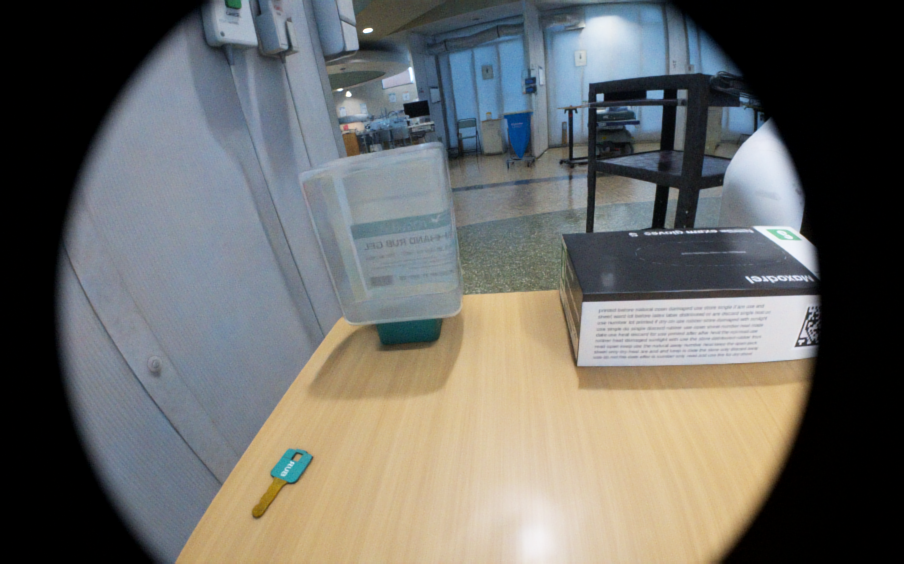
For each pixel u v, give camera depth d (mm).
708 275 225
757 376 219
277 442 244
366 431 242
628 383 241
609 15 5591
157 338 306
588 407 229
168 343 318
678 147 5248
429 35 7069
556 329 312
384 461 218
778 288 197
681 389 226
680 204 1249
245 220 436
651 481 175
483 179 5170
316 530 182
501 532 168
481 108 7560
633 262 260
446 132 8182
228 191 406
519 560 154
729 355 232
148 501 272
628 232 314
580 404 233
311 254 592
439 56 7296
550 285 1991
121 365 267
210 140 375
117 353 264
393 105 10681
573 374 259
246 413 419
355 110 10932
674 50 5025
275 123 498
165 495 293
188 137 343
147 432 285
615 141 5209
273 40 439
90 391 234
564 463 196
